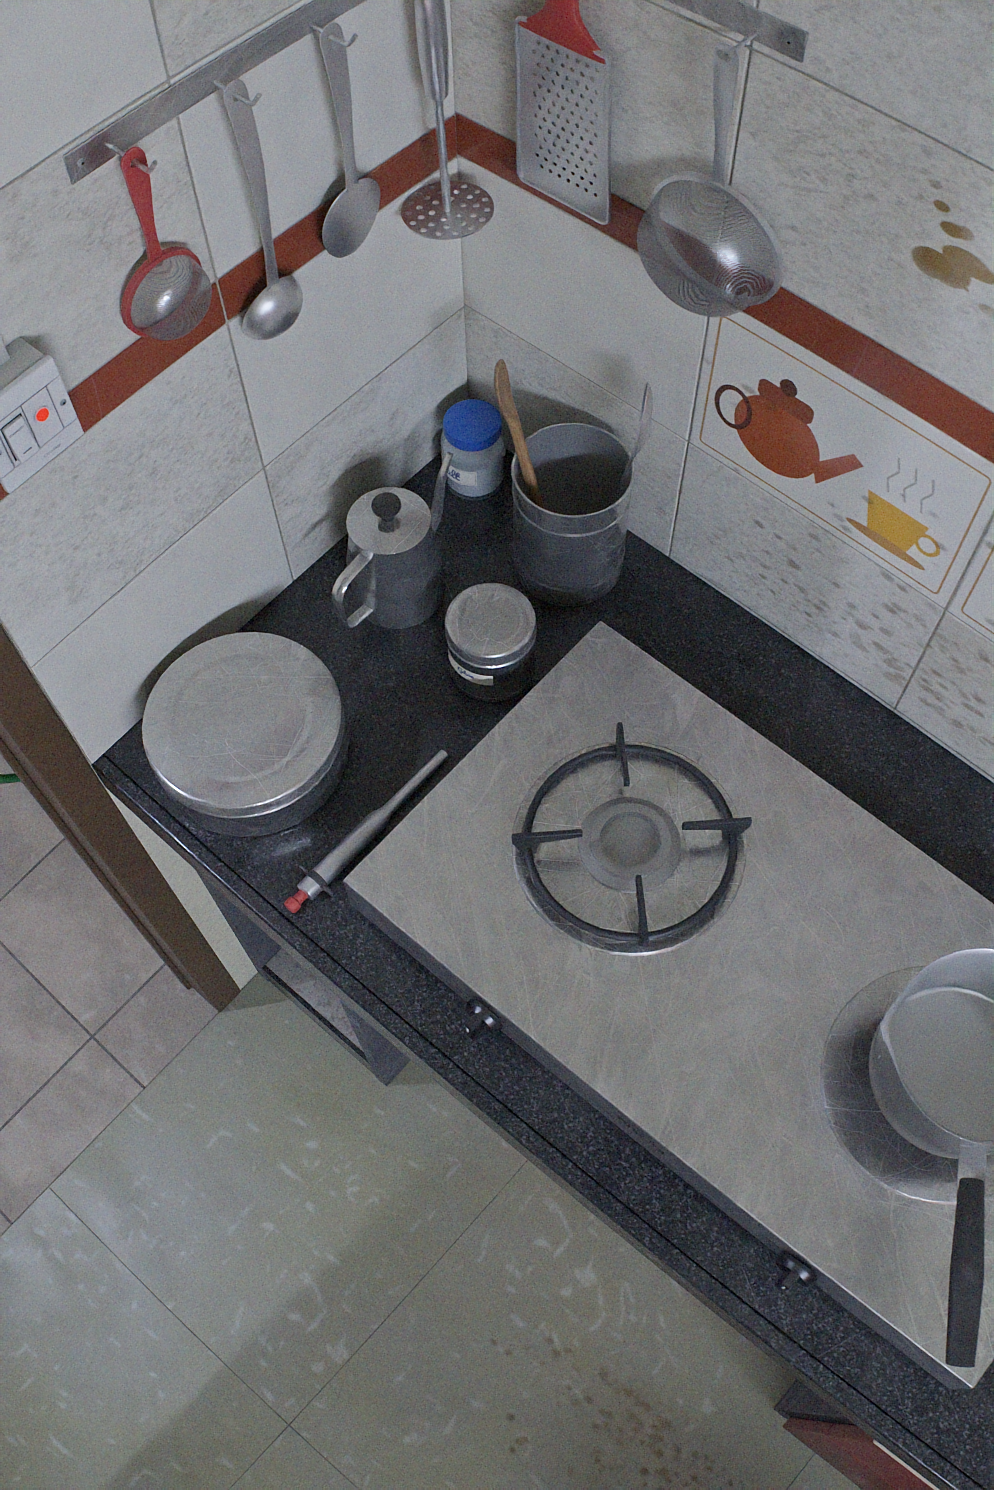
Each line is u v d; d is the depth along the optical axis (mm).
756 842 1210
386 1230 1923
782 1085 1108
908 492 1107
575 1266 1899
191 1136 1984
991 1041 1081
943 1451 1040
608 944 1165
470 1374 1827
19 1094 2005
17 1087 2010
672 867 1194
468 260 1296
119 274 946
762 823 1218
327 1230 1922
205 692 1293
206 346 1080
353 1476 1759
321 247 1115
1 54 737
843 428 1105
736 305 1009
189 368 1081
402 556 1309
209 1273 1890
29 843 2203
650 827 1214
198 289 1003
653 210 1040
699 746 1254
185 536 1227
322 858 1293
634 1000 1143
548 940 1167
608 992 1146
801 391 1108
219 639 1321
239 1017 2072
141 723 1361
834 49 826
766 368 1117
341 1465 1766
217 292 1046
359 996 1230
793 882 1192
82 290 927
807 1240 1048
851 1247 1044
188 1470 1758
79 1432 1777
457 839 1211
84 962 2107
